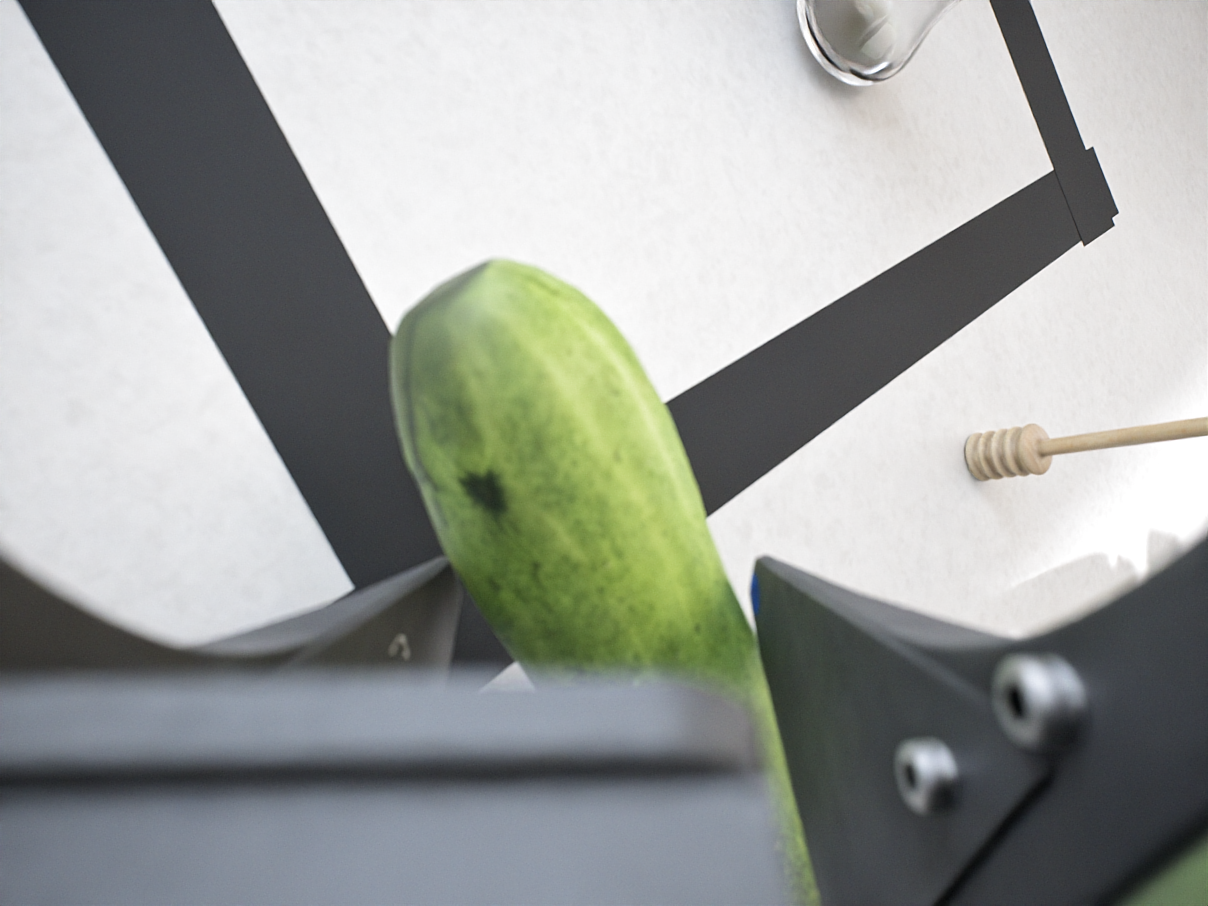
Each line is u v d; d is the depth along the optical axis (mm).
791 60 295
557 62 238
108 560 160
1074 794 56
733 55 279
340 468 187
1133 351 405
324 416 186
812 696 113
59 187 165
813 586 115
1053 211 382
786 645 126
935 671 74
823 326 284
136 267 170
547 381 114
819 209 292
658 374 241
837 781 104
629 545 121
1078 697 54
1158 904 52
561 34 240
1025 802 61
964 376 325
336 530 184
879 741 89
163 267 173
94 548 159
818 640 109
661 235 250
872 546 281
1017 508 332
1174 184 460
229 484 174
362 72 204
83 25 172
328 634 89
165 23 180
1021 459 297
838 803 104
